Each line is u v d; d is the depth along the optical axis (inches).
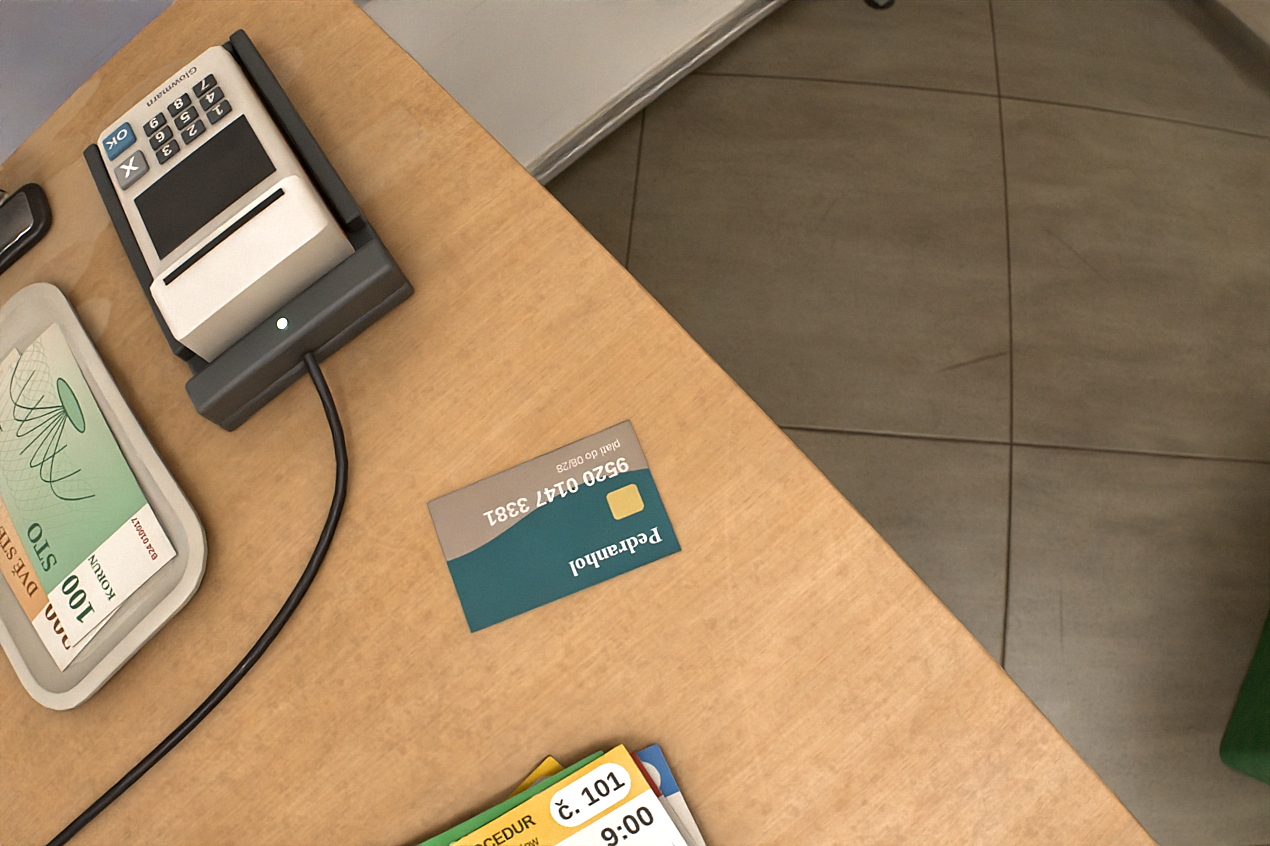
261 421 16.86
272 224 15.29
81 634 16.03
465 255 17.20
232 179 16.14
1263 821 38.32
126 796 15.42
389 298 16.59
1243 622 40.88
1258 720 36.37
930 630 14.81
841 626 14.98
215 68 17.12
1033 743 14.18
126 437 16.75
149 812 15.31
